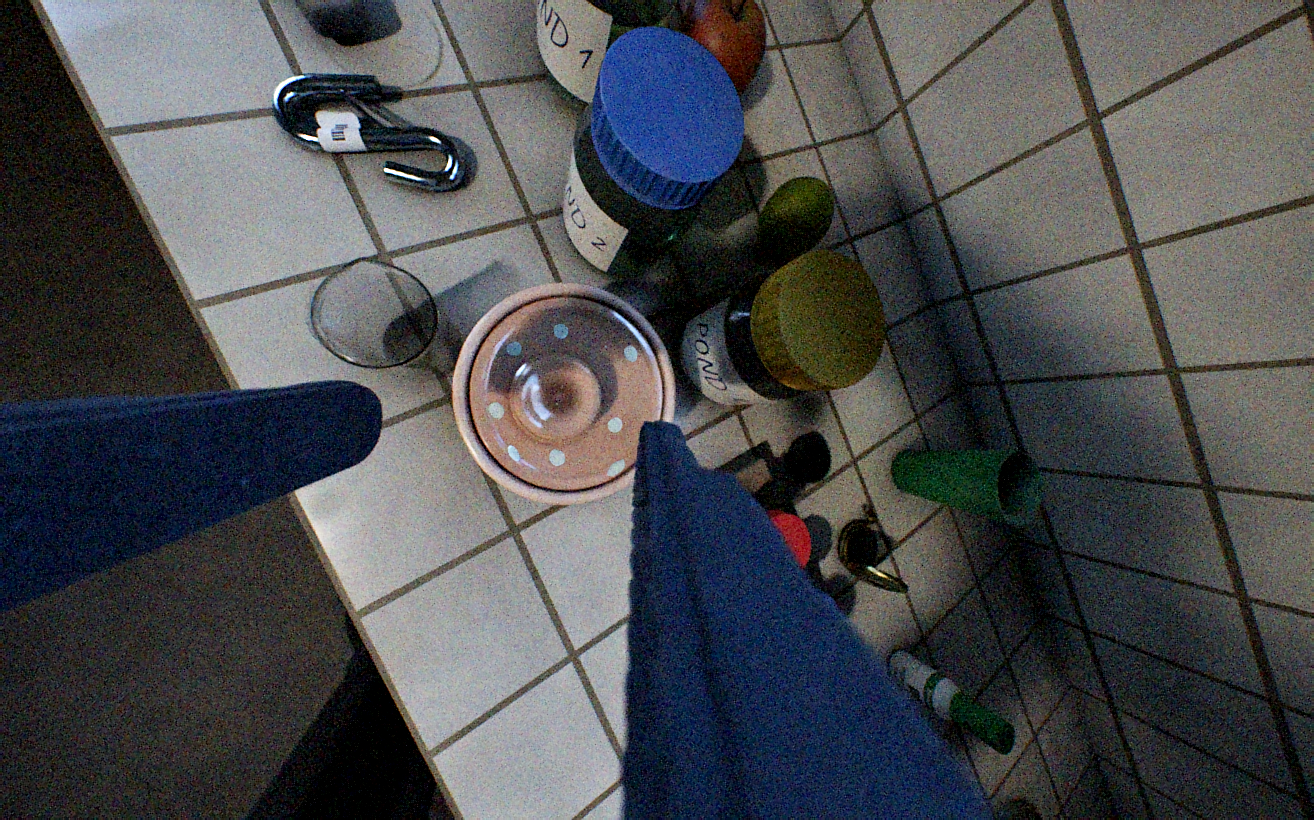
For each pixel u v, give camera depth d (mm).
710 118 164
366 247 214
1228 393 242
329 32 205
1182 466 272
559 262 251
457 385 154
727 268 296
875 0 320
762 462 260
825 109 343
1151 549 306
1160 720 349
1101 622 359
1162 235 240
